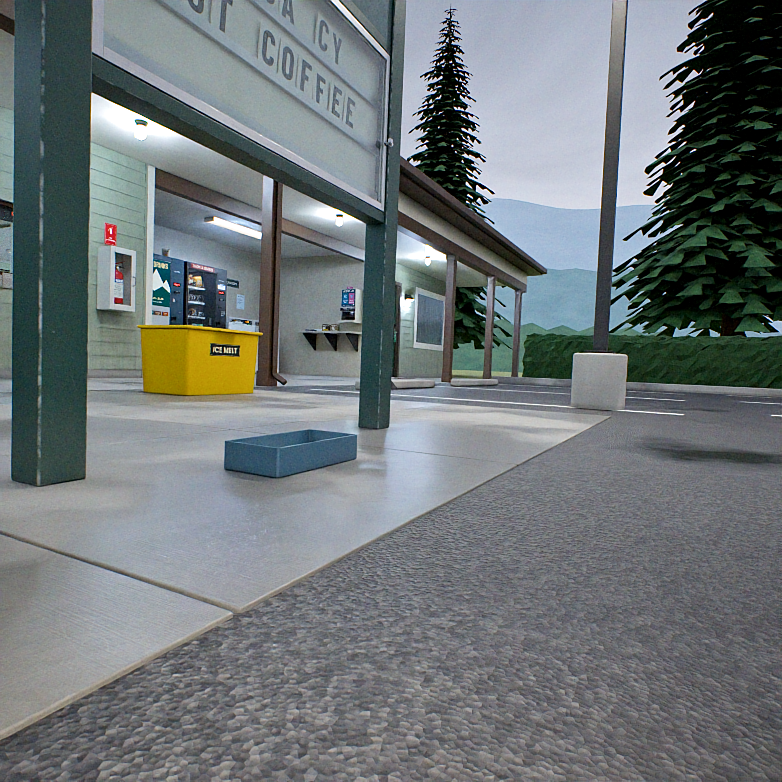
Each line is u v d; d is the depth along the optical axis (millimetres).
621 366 4099
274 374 5654
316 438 1591
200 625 543
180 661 488
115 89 1187
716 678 496
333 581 681
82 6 1091
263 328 5650
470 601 639
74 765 360
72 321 1109
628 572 753
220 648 513
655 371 10540
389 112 2191
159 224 9285
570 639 557
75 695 428
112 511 925
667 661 522
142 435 1820
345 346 11190
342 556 760
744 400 7171
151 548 755
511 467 1501
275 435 1469
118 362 6211
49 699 418
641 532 947
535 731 413
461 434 2199
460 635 556
